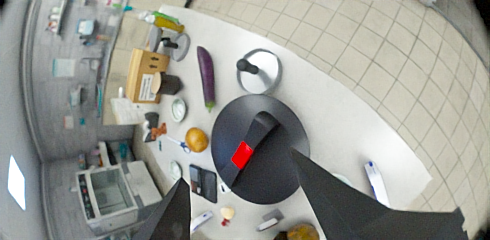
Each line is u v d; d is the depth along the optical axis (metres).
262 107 0.344
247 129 0.361
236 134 0.380
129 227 2.152
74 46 1.299
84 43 1.375
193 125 0.562
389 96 0.714
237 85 0.434
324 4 0.868
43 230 0.806
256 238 0.434
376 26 0.677
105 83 1.671
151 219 0.064
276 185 0.333
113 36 1.363
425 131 0.556
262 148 0.340
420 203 0.544
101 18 1.369
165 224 0.065
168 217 0.069
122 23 1.335
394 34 0.607
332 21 0.865
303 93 0.330
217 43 0.468
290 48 1.091
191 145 0.469
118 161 3.079
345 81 0.888
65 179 1.849
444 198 0.392
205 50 0.454
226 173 0.379
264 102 0.343
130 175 2.412
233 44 0.431
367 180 0.255
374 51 0.731
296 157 0.075
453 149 0.381
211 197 0.536
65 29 1.011
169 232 0.066
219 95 0.476
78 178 1.679
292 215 0.361
